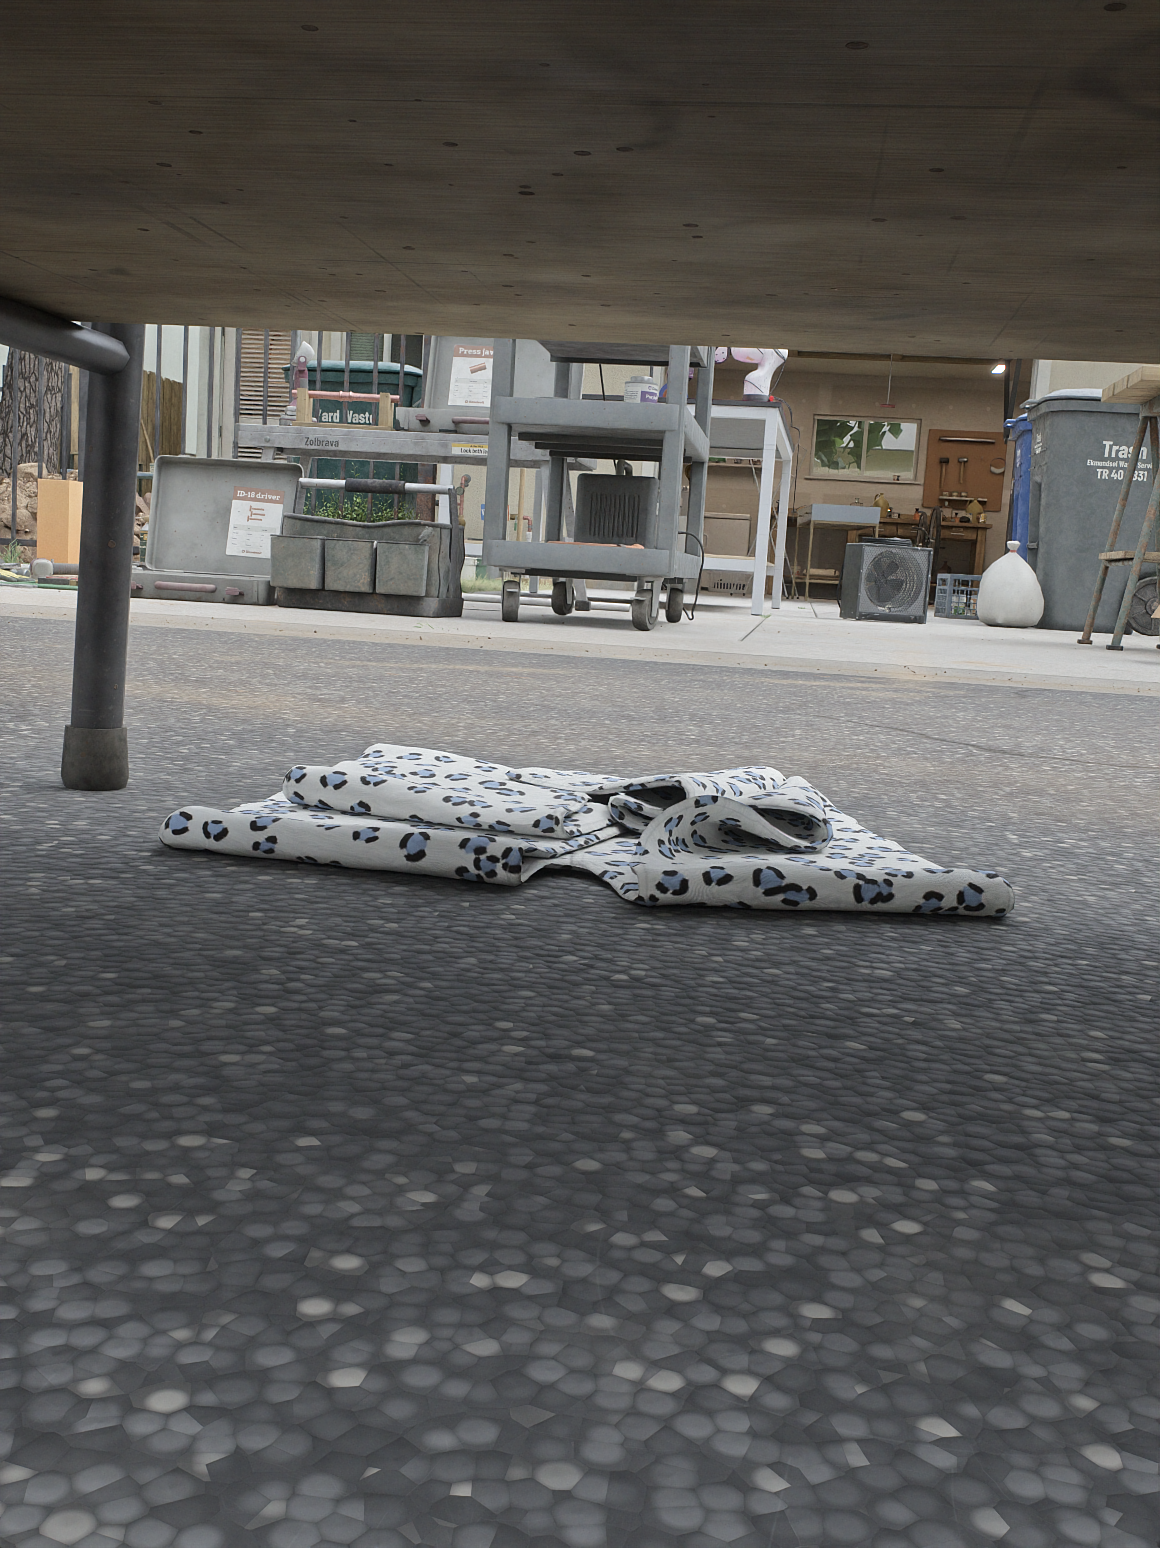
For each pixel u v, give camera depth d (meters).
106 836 0.713
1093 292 0.543
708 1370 0.265
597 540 3.809
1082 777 1.199
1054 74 0.321
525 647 2.710
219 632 2.521
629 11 0.300
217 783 0.895
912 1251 0.318
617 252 0.525
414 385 6.631
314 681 1.660
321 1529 0.215
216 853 0.689
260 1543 0.212
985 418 16.554
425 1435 0.240
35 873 0.625
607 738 1.269
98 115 0.396
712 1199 0.338
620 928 0.592
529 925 0.587
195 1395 0.247
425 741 1.169
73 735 0.838
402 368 6.221
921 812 0.954
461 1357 0.264
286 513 3.439
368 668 1.907
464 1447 0.238
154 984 0.478
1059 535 6.303
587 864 0.685
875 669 2.667
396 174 0.437
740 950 0.568
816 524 12.471
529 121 0.378
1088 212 0.432
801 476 16.931
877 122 0.361
